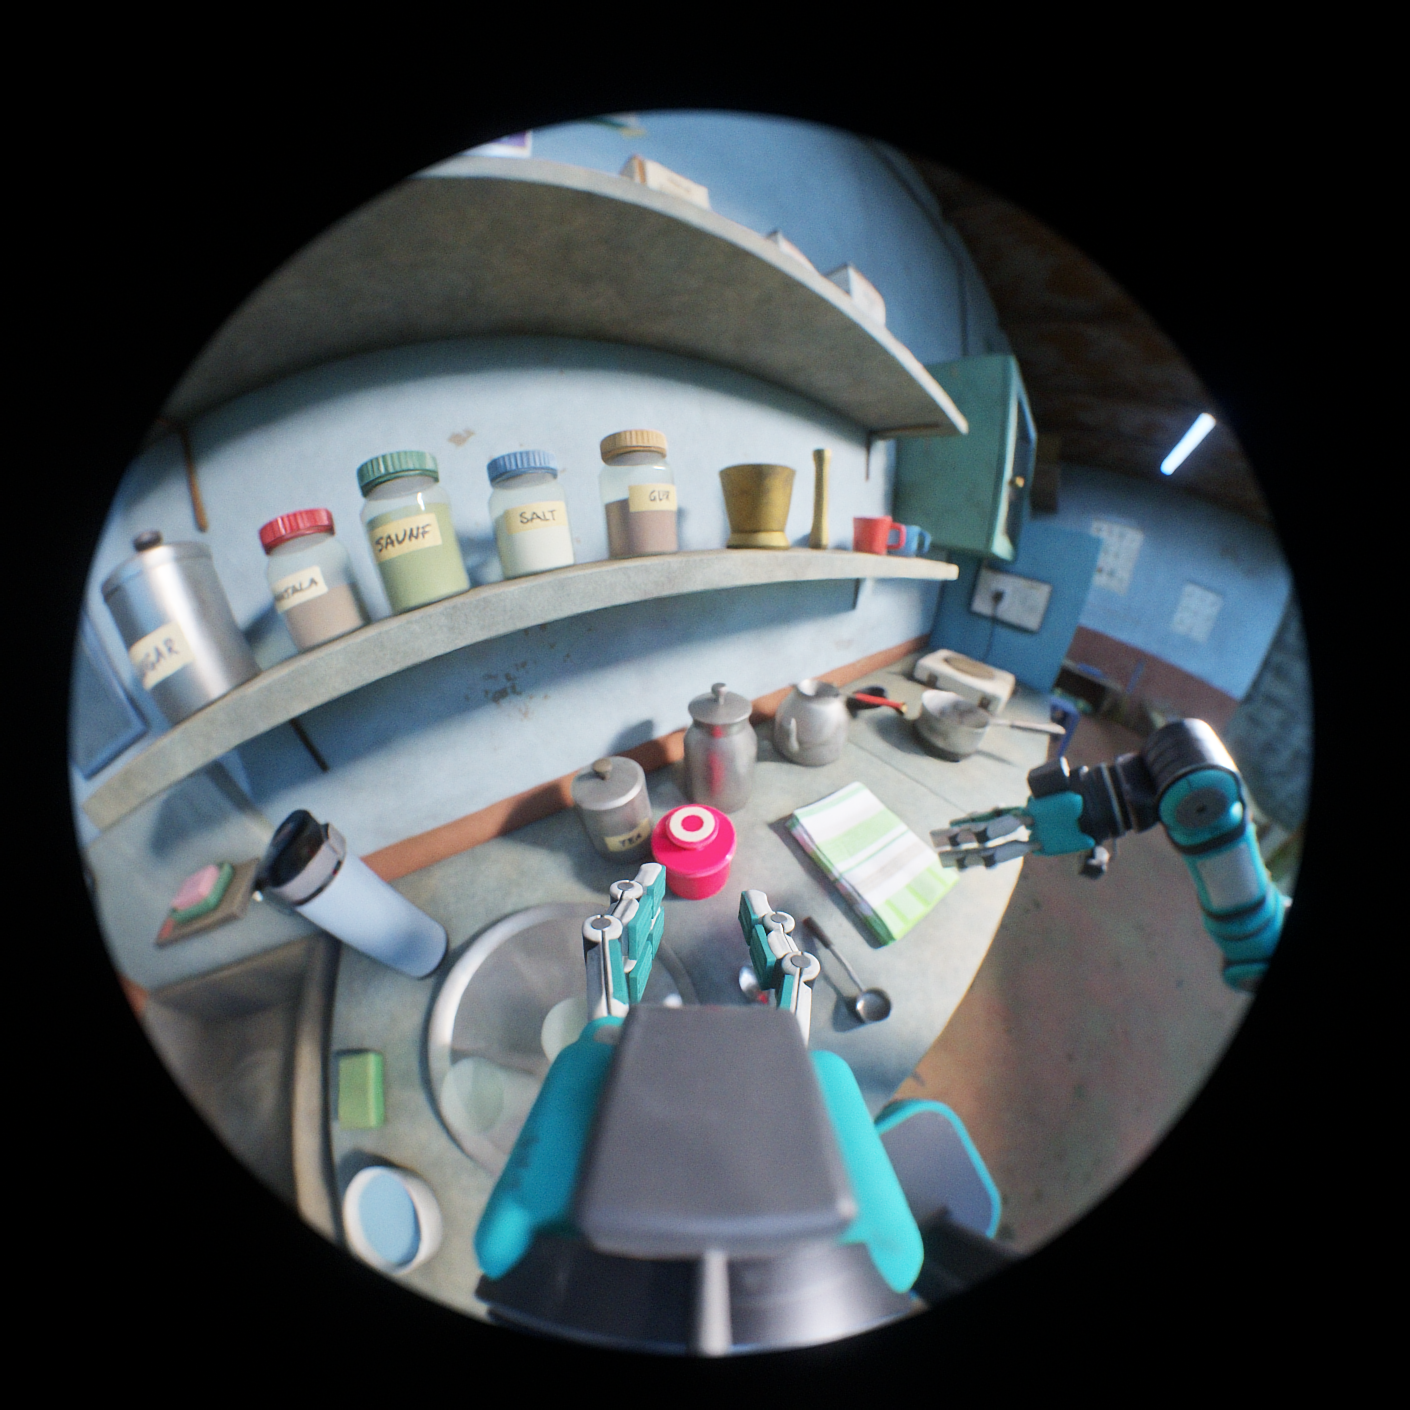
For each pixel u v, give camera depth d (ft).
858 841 1.305
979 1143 0.916
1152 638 4.208
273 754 0.665
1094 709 6.651
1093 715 6.553
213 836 0.468
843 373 0.866
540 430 0.783
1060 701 5.064
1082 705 6.666
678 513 1.239
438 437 0.616
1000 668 2.963
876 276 0.763
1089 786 0.442
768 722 2.291
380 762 0.988
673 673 1.664
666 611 1.464
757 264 0.338
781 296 0.458
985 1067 1.499
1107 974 1.548
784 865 1.305
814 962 0.306
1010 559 2.008
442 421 0.593
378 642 0.394
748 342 0.727
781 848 1.384
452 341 0.442
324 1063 0.468
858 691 2.158
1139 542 3.605
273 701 0.296
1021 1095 1.095
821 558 0.887
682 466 1.126
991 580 2.618
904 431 1.358
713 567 0.708
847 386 0.975
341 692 0.381
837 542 1.859
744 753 1.390
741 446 1.195
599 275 0.357
